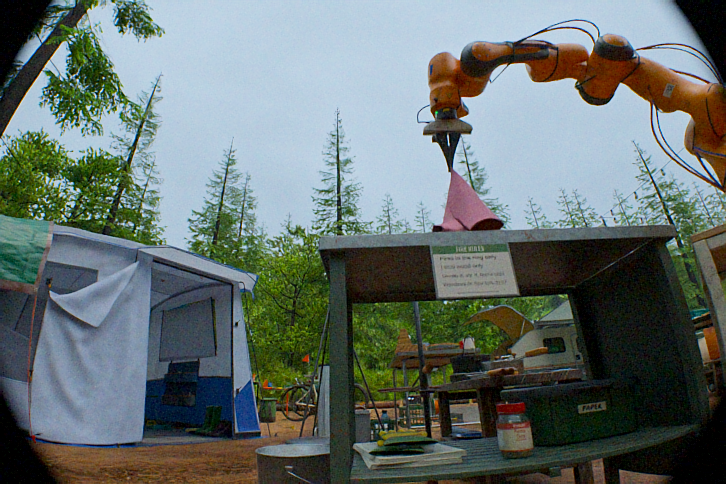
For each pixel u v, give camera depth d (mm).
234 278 4449
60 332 2457
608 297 1022
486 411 1207
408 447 711
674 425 722
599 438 746
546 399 780
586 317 1126
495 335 16309
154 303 5382
